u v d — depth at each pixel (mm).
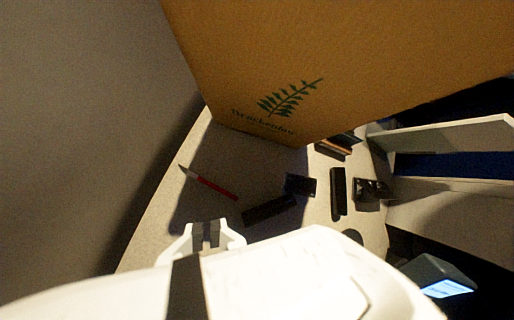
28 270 96
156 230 200
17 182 72
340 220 275
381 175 323
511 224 149
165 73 156
